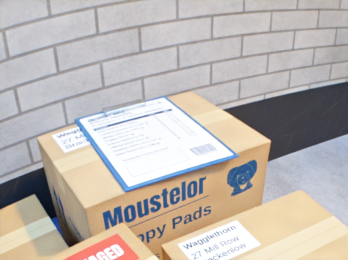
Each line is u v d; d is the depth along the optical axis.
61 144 0.807
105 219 0.704
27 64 0.836
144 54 0.991
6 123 0.903
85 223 0.706
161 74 1.060
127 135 0.813
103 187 0.699
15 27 0.759
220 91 1.209
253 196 0.897
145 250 0.563
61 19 0.807
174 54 1.038
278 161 1.555
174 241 0.687
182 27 0.992
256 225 0.715
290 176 1.486
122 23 0.897
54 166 0.762
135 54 0.977
